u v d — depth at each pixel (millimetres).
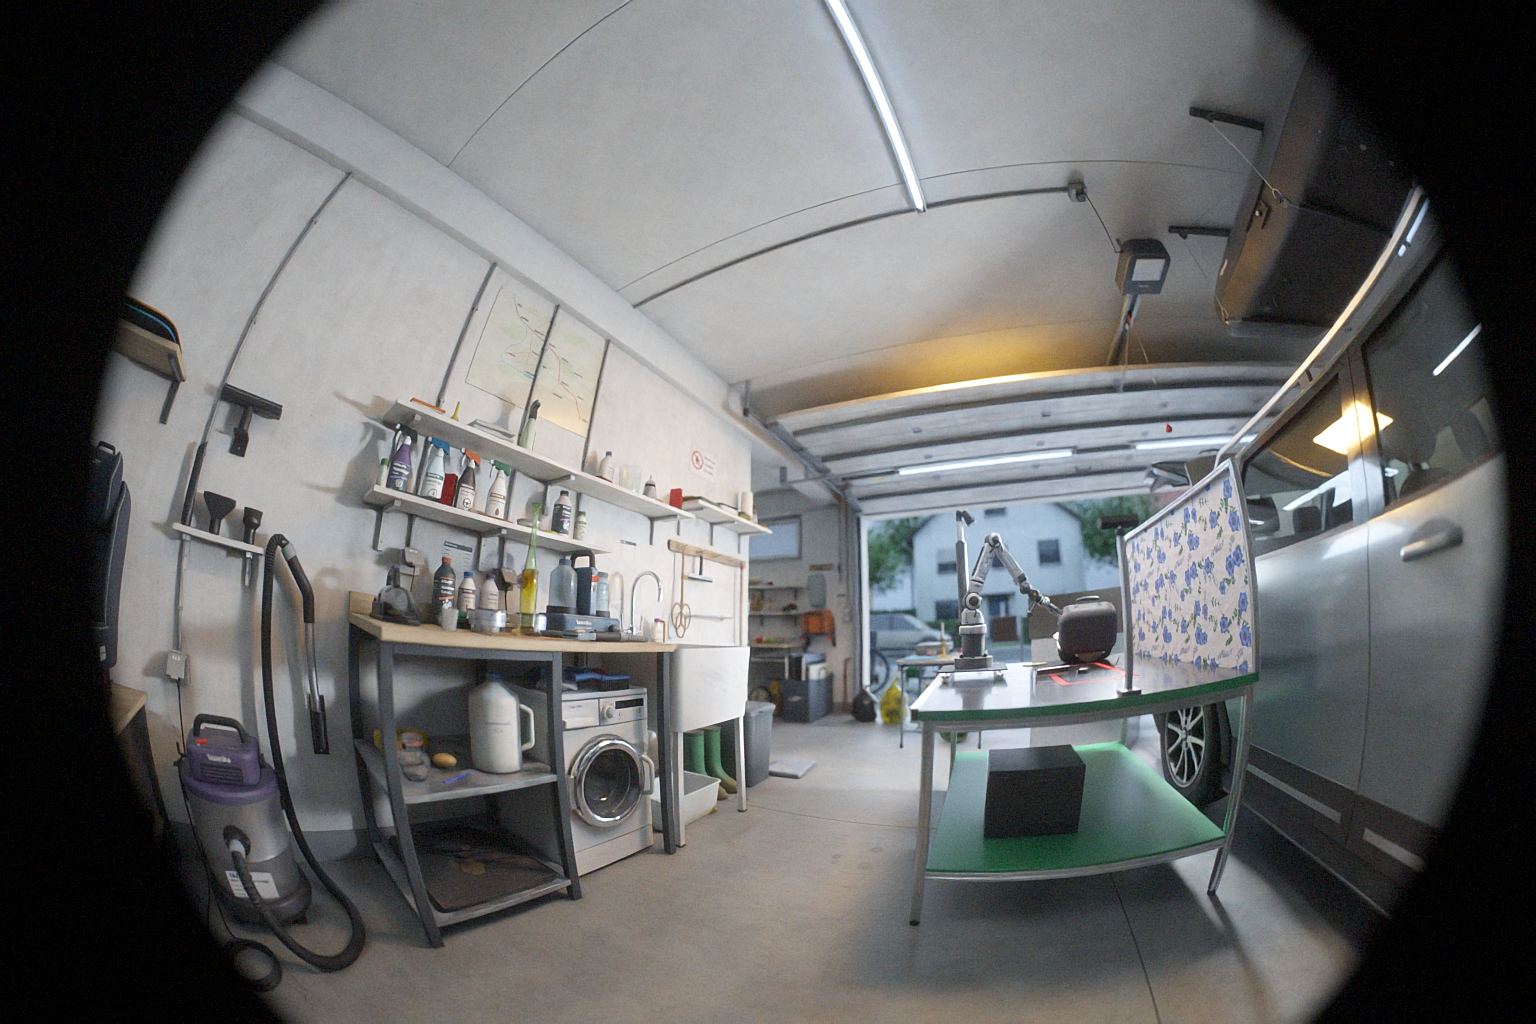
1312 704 495
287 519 706
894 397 2824
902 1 628
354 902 449
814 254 1930
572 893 951
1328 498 1083
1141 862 724
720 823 1756
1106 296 1920
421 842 838
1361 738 276
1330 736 392
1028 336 2436
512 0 409
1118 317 2067
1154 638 1528
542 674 1383
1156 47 447
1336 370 451
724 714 1869
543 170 1230
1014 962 657
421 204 970
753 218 1690
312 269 650
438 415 1105
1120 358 2257
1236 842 730
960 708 1060
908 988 644
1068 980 517
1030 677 1516
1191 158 854
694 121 1149
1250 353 1938
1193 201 1068
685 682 1645
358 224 768
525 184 1273
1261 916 339
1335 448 839
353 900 453
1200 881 652
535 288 1646
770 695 4845
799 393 3331
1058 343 2453
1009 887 1042
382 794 842
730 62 901
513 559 1581
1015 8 549
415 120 709
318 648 769
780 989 670
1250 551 776
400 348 1081
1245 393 2044
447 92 666
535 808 1135
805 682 4287
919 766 2603
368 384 976
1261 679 770
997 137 1140
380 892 563
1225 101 480
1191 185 989
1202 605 1086
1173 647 1316
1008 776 1127
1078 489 4076
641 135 1177
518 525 1410
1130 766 1398
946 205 1537
